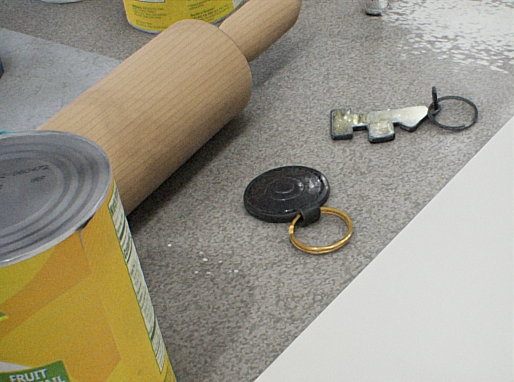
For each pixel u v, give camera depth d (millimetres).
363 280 440
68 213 329
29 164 354
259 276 452
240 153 531
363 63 589
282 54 609
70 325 334
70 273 326
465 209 470
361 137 529
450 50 589
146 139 477
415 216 472
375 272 443
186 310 440
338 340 413
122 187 466
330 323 421
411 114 534
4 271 313
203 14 644
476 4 630
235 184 509
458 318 415
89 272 332
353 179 501
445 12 625
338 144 527
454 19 617
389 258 449
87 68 623
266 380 400
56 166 352
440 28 610
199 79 507
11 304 320
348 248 460
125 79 490
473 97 547
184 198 505
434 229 461
